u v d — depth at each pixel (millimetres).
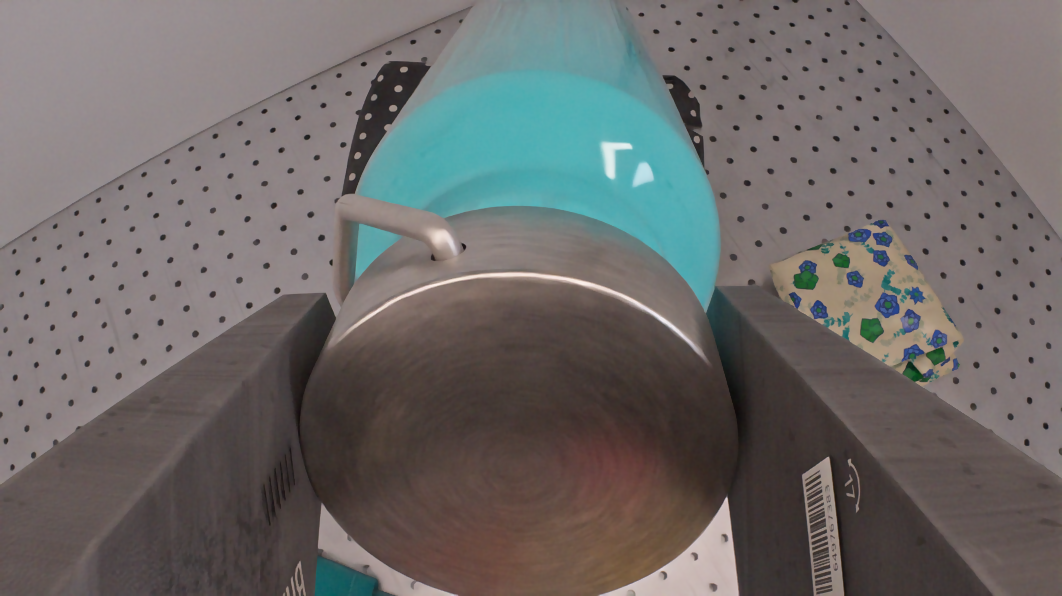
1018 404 564
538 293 84
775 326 94
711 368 89
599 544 104
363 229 135
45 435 564
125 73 570
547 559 106
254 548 77
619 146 125
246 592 74
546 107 124
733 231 627
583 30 167
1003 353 581
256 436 80
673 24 715
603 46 159
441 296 85
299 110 682
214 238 632
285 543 88
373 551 106
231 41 609
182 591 59
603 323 86
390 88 668
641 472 97
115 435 64
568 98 125
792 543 78
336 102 684
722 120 670
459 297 85
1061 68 534
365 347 88
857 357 82
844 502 65
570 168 122
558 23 169
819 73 692
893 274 564
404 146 129
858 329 557
